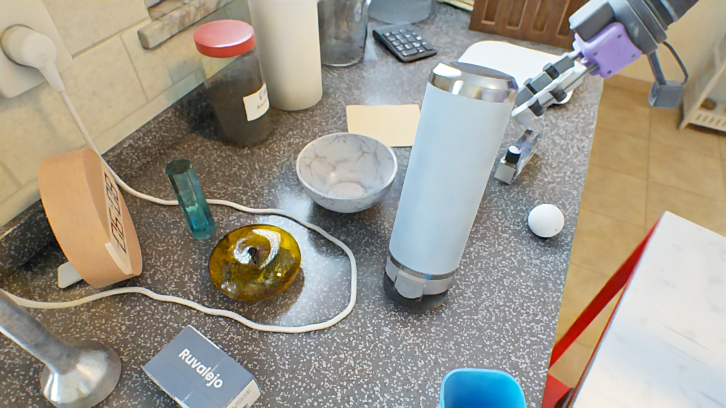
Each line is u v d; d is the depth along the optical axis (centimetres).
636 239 173.0
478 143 36.8
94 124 55.1
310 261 52.4
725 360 51.5
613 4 40.6
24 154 48.5
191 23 61.8
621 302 56.8
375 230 55.9
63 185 39.7
